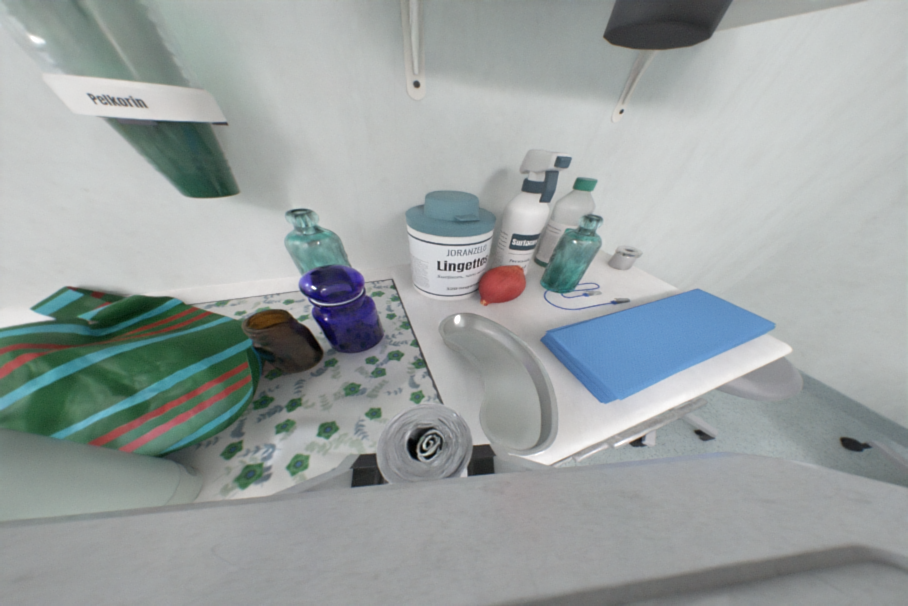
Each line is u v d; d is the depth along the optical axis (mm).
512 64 311
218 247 353
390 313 365
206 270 371
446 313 375
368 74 274
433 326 350
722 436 1020
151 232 313
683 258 915
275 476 194
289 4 223
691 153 531
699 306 390
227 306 352
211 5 211
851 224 1025
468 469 104
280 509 53
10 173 241
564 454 228
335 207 366
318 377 269
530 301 417
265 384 258
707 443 991
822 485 55
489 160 392
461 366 296
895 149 842
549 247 484
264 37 232
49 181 253
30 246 285
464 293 395
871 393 1083
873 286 1015
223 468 196
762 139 575
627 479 61
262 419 229
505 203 464
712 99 448
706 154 549
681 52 369
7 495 100
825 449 1006
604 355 288
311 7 229
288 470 198
